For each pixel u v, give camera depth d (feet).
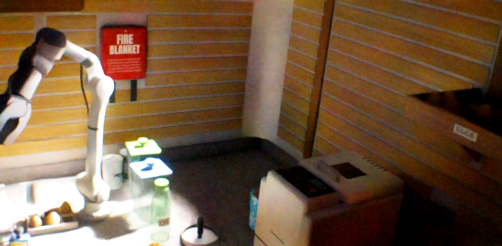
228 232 5.190
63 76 5.519
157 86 6.217
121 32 5.565
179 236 5.020
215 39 6.397
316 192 4.181
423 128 4.722
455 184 4.441
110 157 5.797
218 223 5.336
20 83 3.918
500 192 4.024
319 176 4.515
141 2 5.695
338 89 5.777
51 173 5.820
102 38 5.485
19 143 5.514
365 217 4.381
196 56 6.356
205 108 6.715
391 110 5.074
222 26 6.381
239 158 6.997
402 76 4.909
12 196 5.332
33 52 4.003
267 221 4.592
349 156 4.961
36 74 4.023
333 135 5.942
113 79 5.720
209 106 6.722
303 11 6.205
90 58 4.533
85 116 5.835
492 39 3.954
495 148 3.018
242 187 6.183
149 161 5.127
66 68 5.504
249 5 6.477
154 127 6.406
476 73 4.132
